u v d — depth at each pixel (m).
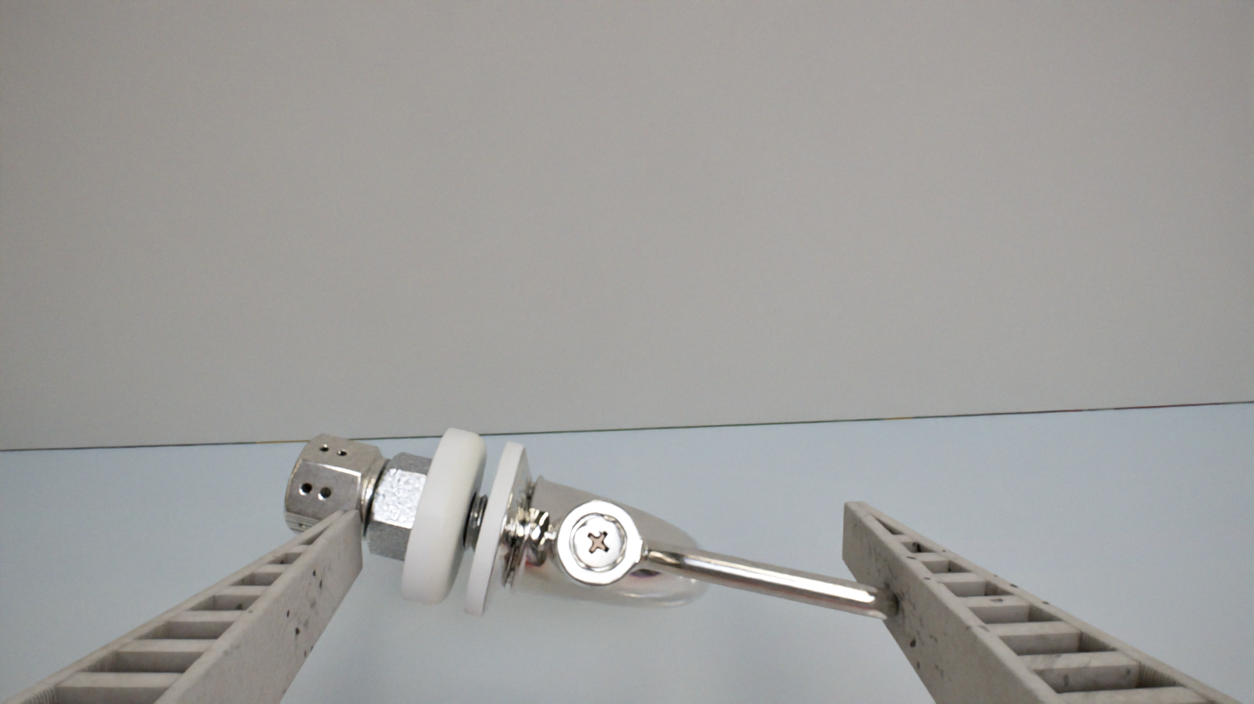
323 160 0.234
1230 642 0.208
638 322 0.267
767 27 0.211
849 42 0.213
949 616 0.102
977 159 0.232
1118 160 0.231
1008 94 0.220
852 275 0.255
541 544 0.147
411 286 0.259
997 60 0.215
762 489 0.266
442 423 0.294
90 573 0.252
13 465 0.298
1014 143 0.229
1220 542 0.235
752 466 0.276
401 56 0.216
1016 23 0.209
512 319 0.266
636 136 0.229
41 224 0.246
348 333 0.270
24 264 0.255
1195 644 0.208
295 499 0.147
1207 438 0.272
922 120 0.225
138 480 0.287
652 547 0.126
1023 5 0.206
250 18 0.210
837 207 0.241
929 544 0.125
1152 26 0.209
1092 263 0.252
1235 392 0.283
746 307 0.263
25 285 0.260
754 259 0.252
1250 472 0.258
